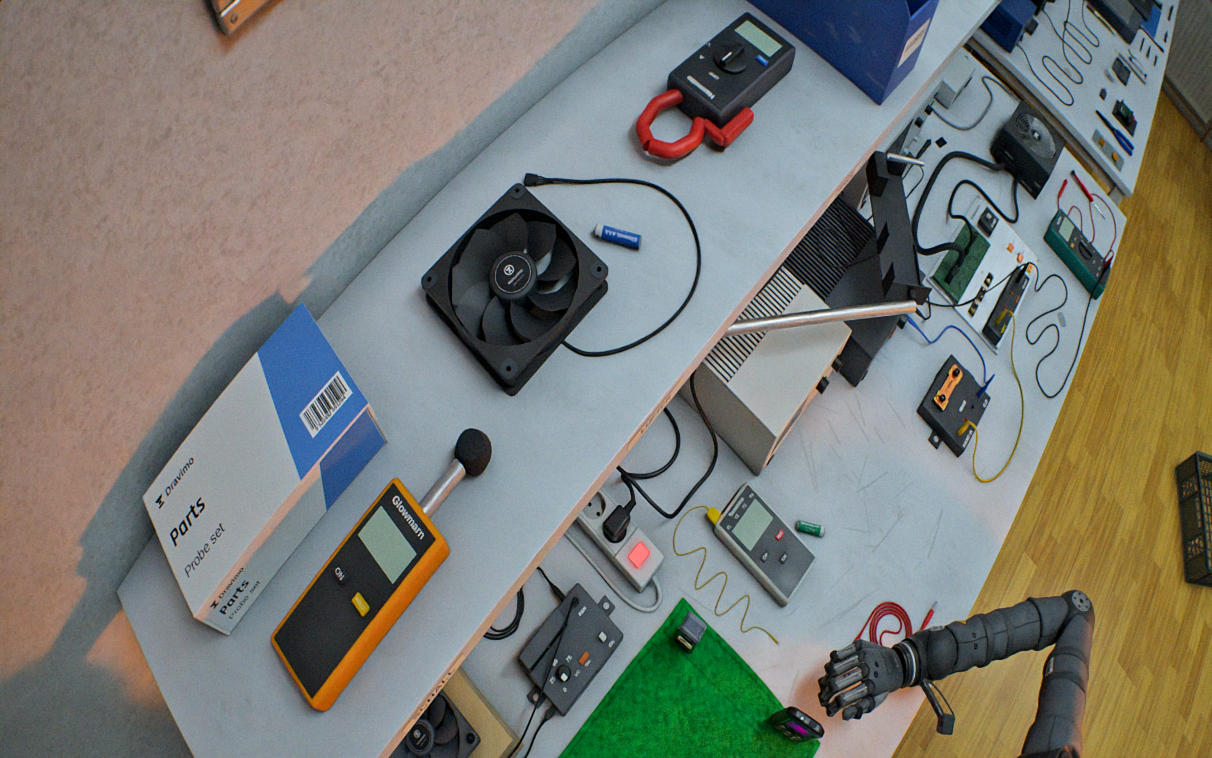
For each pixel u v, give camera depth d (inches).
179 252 15.31
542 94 25.77
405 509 19.52
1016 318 52.20
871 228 48.48
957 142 57.63
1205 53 97.50
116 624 19.71
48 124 9.28
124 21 9.81
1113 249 56.28
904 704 42.65
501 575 20.40
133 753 23.94
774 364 42.49
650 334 22.85
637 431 22.20
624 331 22.96
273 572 19.56
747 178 25.24
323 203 19.54
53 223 10.77
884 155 43.75
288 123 16.38
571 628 41.44
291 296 20.63
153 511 17.64
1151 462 84.87
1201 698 74.52
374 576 18.89
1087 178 58.86
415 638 19.67
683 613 43.43
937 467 47.64
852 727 42.07
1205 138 112.44
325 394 19.13
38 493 13.82
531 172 24.70
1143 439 85.88
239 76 13.89
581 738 40.83
